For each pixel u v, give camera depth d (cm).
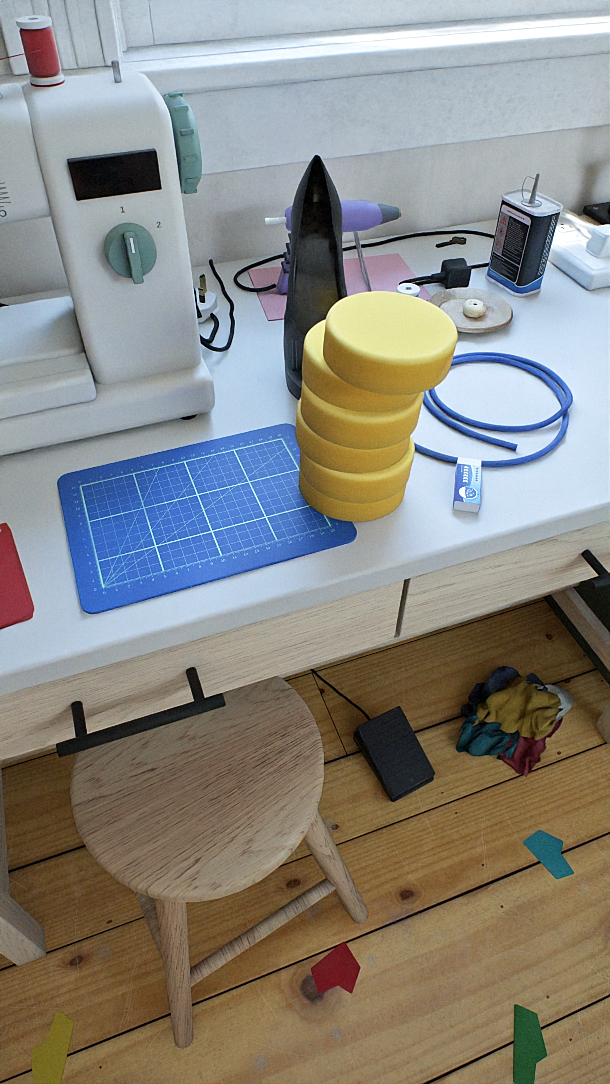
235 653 61.1
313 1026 98.1
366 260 96.0
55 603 55.0
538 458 67.1
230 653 60.9
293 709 83.0
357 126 90.5
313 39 85.7
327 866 90.5
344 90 86.9
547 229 83.5
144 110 53.1
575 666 139.4
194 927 106.9
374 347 48.7
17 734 58.4
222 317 85.7
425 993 100.9
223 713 82.9
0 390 61.7
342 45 83.5
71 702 57.9
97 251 58.1
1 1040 96.9
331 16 87.4
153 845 72.2
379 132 92.0
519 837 116.3
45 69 54.2
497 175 104.3
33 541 59.6
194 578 56.4
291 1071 94.6
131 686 59.2
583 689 135.8
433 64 85.3
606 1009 99.4
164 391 67.1
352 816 118.8
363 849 115.0
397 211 83.7
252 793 76.2
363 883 111.3
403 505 62.7
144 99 53.3
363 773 124.0
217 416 71.8
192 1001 100.2
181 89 78.0
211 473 65.2
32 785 122.5
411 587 63.4
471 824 117.8
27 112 51.5
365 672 138.5
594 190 112.1
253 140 87.4
